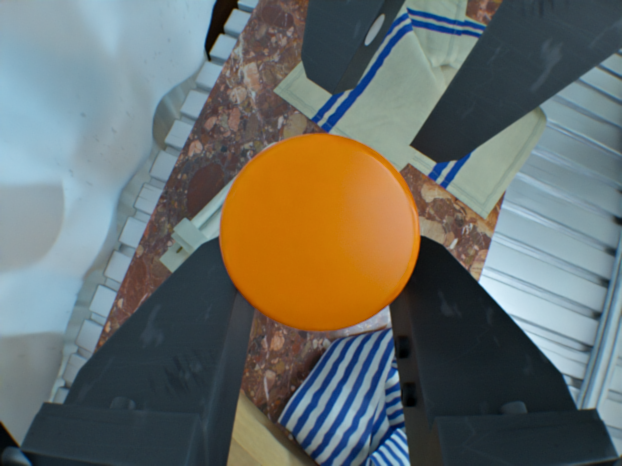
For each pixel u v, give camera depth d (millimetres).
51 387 396
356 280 122
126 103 375
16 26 217
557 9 110
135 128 401
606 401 414
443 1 484
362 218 119
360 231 119
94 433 80
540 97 120
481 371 100
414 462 101
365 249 120
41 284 350
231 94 462
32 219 290
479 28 472
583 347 436
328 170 118
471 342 107
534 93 120
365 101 461
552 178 457
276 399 407
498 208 448
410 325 113
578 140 480
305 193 119
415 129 454
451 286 125
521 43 117
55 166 311
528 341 107
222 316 116
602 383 401
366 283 122
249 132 454
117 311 417
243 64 469
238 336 126
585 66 112
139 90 407
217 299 122
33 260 324
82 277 413
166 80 443
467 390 95
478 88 126
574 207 452
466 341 108
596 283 439
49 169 302
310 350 416
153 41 381
